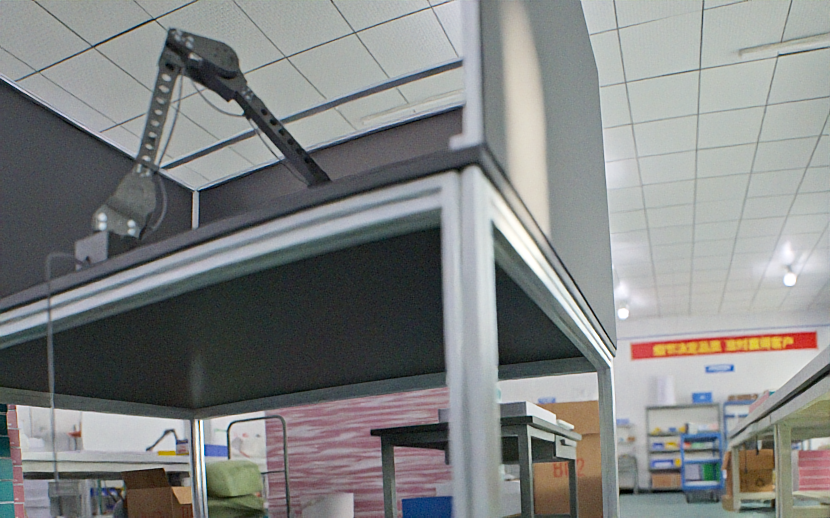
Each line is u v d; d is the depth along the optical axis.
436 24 3.389
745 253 7.742
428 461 3.393
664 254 7.827
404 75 1.737
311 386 2.037
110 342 1.217
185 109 3.966
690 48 3.692
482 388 0.665
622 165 5.377
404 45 3.559
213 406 2.270
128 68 3.500
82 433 6.057
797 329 10.565
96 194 1.854
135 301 0.870
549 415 2.417
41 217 1.673
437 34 3.480
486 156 0.653
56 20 3.109
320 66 3.685
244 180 2.221
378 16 3.283
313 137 4.554
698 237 7.210
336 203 0.706
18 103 1.603
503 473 4.344
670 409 11.376
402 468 3.439
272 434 3.666
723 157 5.189
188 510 2.788
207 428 10.566
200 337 1.270
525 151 0.807
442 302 1.186
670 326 11.238
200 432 2.341
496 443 0.702
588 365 1.800
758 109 4.390
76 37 3.230
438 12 3.288
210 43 0.963
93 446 6.222
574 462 3.006
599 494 4.807
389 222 0.696
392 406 3.424
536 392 12.099
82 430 6.056
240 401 2.223
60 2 3.003
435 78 3.936
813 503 5.771
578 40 1.367
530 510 2.096
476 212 0.650
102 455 3.520
